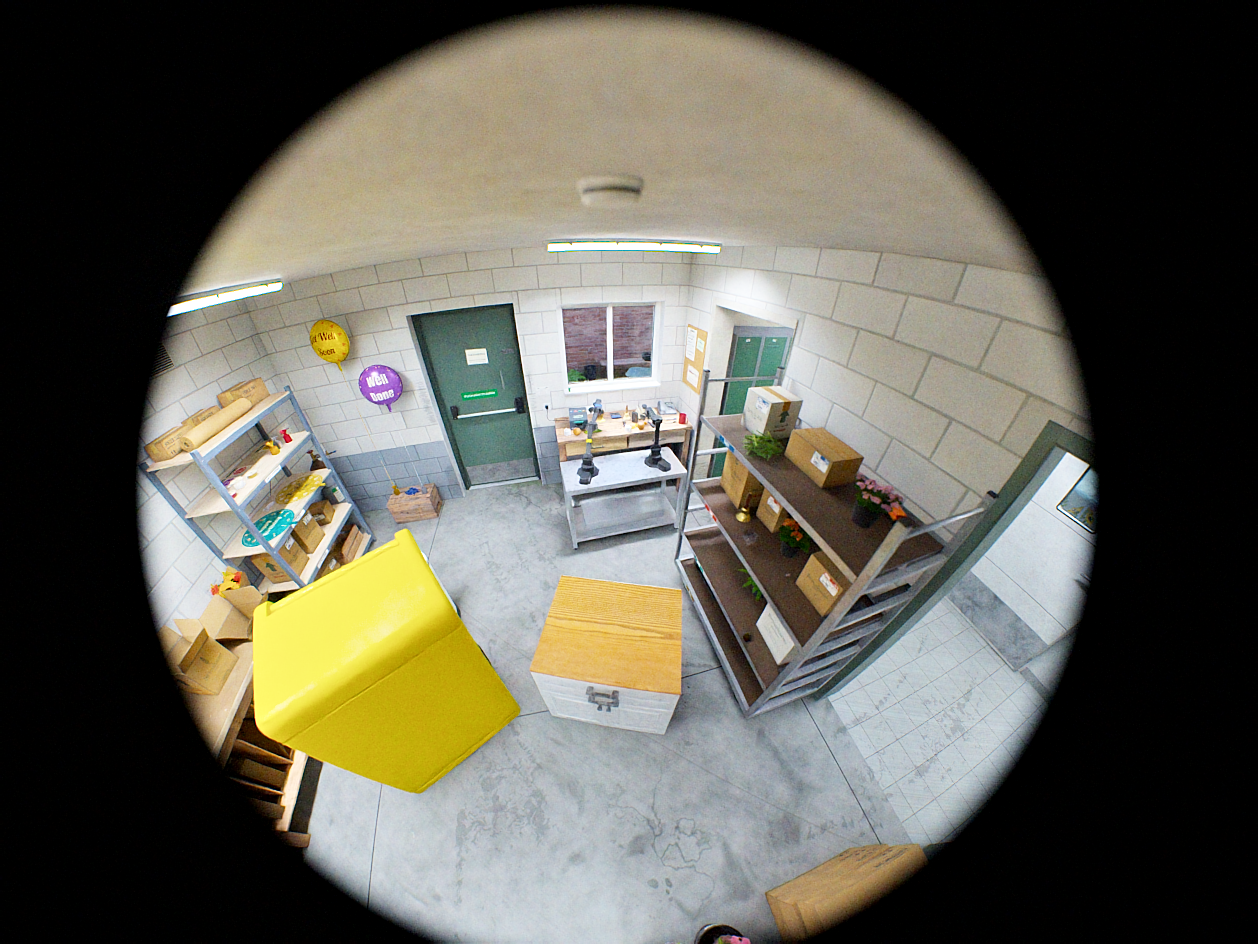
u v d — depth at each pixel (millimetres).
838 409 1611
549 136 265
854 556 1072
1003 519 925
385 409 3009
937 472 1141
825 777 1633
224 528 1844
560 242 1758
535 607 2671
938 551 1085
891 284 1173
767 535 1851
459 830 1455
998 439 895
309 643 1053
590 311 6205
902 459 1293
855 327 1408
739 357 3118
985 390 912
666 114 220
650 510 3277
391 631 1122
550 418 3532
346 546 2803
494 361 3202
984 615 2192
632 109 212
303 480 2495
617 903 1228
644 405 3217
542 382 3268
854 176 317
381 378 2582
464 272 2502
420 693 1273
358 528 3372
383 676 1097
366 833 1372
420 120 196
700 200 597
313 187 285
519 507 3705
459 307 2658
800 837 1406
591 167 379
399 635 1121
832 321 1534
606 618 1756
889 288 1188
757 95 175
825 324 1581
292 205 327
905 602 1258
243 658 1314
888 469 1371
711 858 1373
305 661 994
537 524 3480
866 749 1724
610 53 138
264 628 1083
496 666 2259
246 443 2123
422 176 341
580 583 1944
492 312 2919
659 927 1141
